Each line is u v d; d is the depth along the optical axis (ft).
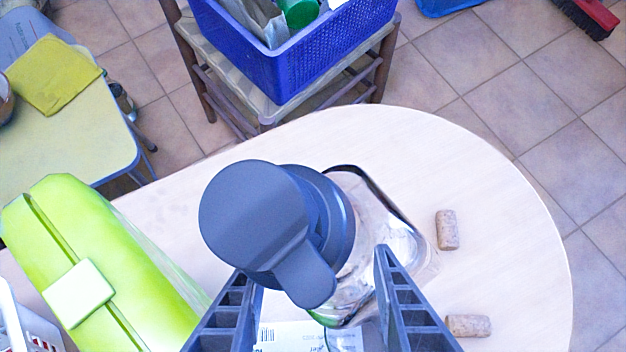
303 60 3.022
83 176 2.958
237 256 0.426
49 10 5.183
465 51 5.313
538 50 5.319
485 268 1.838
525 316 1.769
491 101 5.066
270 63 2.805
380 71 4.132
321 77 3.393
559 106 5.040
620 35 5.390
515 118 4.987
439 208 1.931
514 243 1.875
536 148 4.853
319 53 3.113
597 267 4.386
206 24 3.258
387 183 1.974
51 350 1.595
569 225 4.540
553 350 1.723
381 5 3.264
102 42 5.377
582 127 4.943
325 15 2.766
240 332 0.457
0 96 3.068
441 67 5.233
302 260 0.418
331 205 0.482
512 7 5.548
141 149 4.112
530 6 5.553
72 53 3.274
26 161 2.998
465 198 1.947
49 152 3.021
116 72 5.222
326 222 0.468
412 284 0.525
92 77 3.213
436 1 5.288
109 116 3.120
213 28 3.196
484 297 1.796
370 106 2.114
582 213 4.586
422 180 1.978
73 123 3.101
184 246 1.875
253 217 0.421
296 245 0.425
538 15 5.503
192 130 4.945
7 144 3.044
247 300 0.504
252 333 0.520
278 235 0.423
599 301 4.270
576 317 4.218
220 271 1.836
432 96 5.092
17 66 3.239
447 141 2.047
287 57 3.024
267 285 0.490
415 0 5.532
